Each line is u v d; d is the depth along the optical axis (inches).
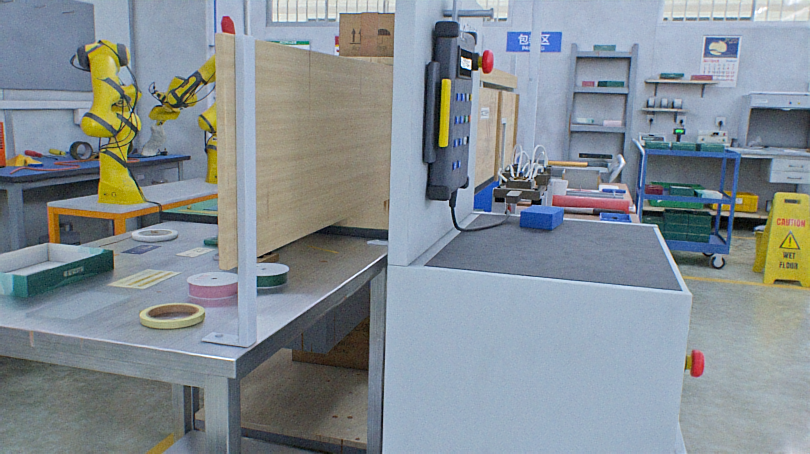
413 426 40.85
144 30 169.98
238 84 36.25
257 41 38.32
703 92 277.31
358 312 89.16
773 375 119.85
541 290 37.33
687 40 277.41
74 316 43.30
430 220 44.18
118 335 40.16
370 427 71.45
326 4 319.01
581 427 37.98
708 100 278.92
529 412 38.68
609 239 49.24
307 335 79.04
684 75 279.86
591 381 37.39
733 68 274.33
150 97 172.66
